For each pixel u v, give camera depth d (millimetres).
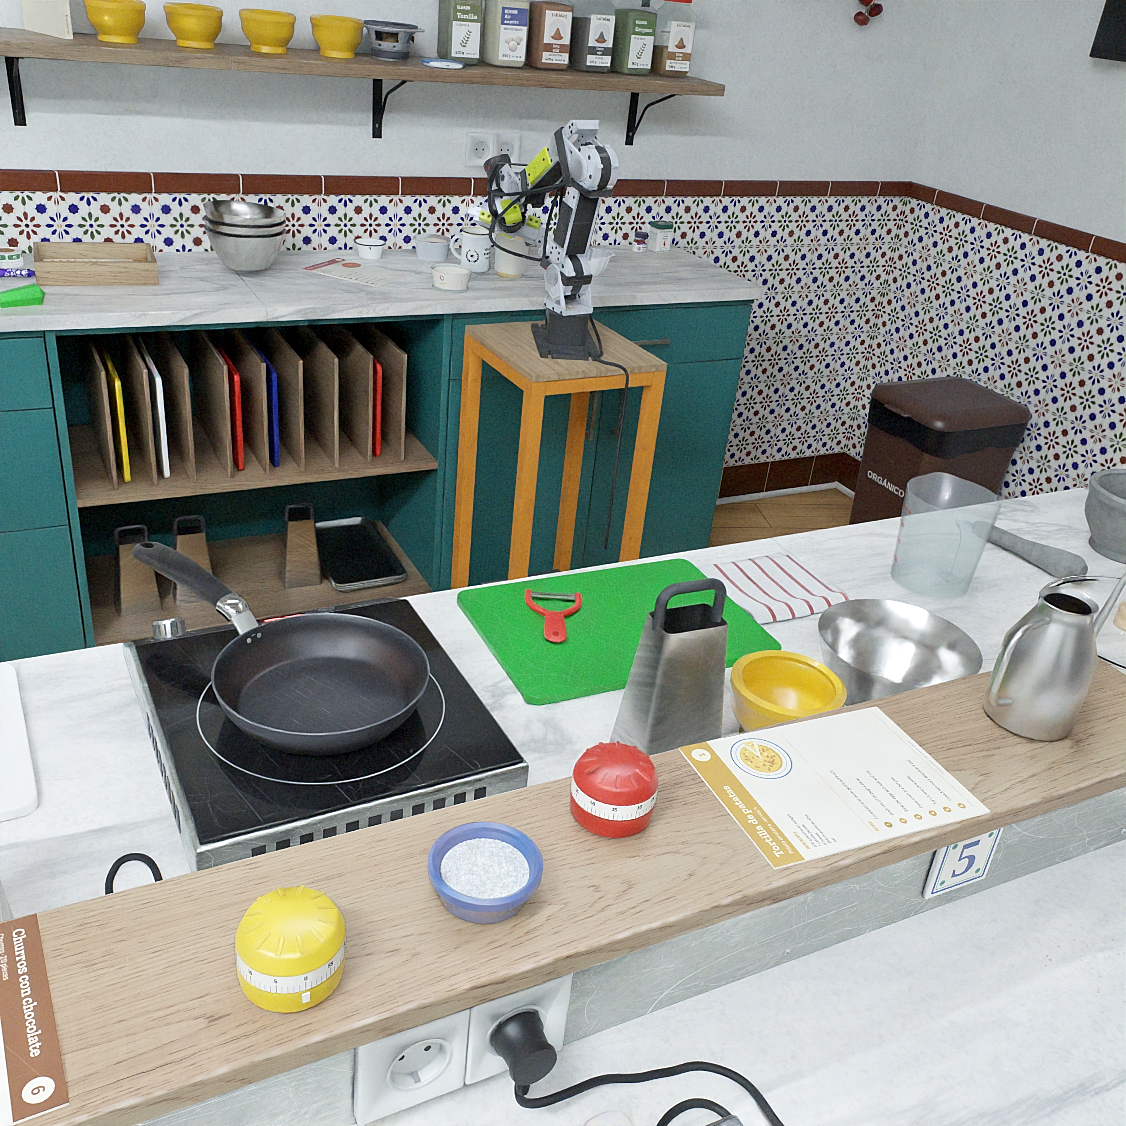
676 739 1064
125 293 2349
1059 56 3064
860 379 3904
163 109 2532
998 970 941
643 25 2785
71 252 2473
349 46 2489
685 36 2849
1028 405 3300
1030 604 1520
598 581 1436
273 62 2358
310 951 662
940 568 1589
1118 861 1077
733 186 3287
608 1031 849
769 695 1211
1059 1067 862
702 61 3070
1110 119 2957
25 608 2458
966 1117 816
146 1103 625
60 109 2443
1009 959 953
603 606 1381
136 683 1107
